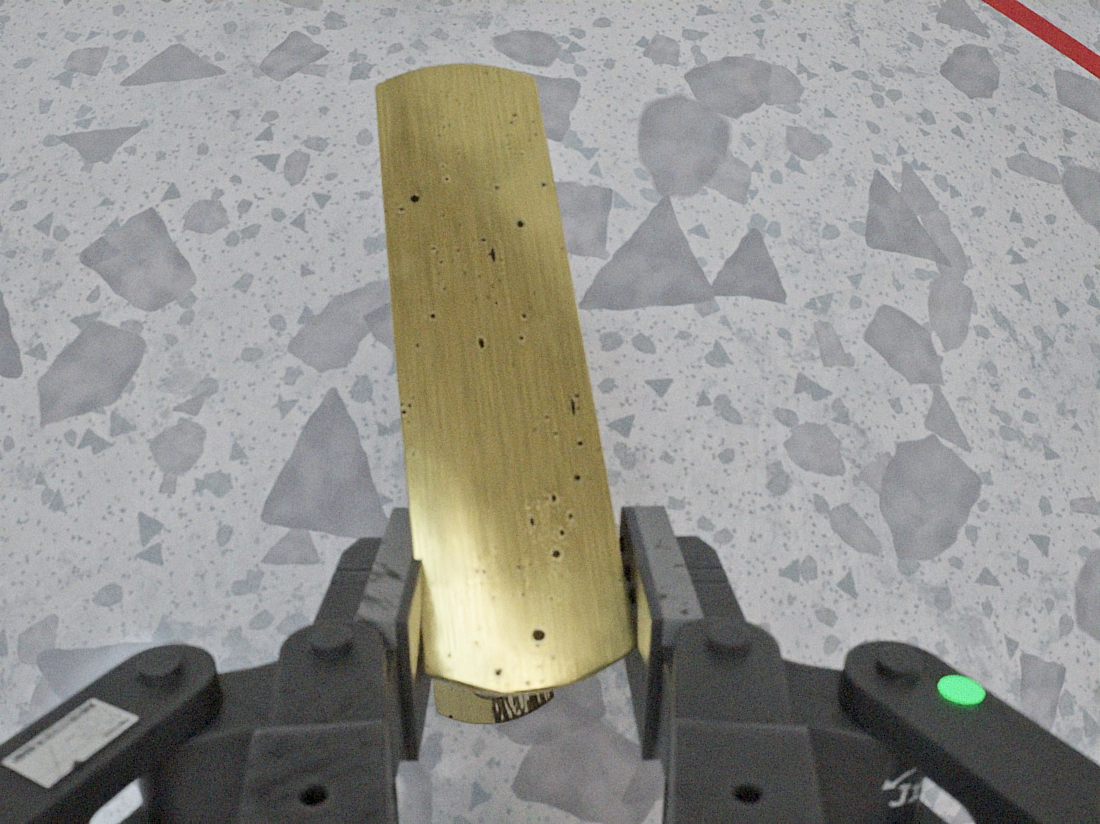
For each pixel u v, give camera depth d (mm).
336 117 276
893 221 280
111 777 78
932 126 299
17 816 70
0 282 245
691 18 307
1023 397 260
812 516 239
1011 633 231
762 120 292
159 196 260
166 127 270
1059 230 287
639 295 261
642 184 276
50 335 240
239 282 251
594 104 287
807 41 309
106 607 213
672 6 309
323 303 251
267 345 244
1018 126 304
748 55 303
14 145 263
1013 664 228
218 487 228
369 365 245
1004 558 239
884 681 90
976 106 306
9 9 286
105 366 238
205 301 248
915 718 84
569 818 205
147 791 91
